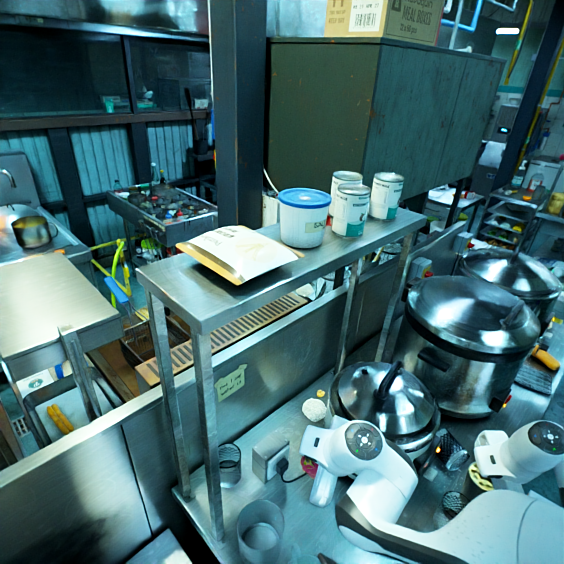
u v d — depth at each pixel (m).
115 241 3.599
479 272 1.653
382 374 1.092
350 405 1.041
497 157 5.920
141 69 5.443
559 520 0.452
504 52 5.949
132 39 5.200
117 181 3.115
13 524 0.745
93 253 3.589
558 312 1.922
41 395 1.200
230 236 0.692
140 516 1.037
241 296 0.623
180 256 0.736
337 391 1.120
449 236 1.972
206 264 0.653
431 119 1.398
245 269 0.626
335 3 1.274
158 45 5.474
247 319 1.184
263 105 1.351
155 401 0.890
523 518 0.476
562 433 0.728
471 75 1.489
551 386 1.498
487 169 6.025
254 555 0.860
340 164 1.246
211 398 0.683
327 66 1.155
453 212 2.063
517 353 1.169
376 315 1.682
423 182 1.570
